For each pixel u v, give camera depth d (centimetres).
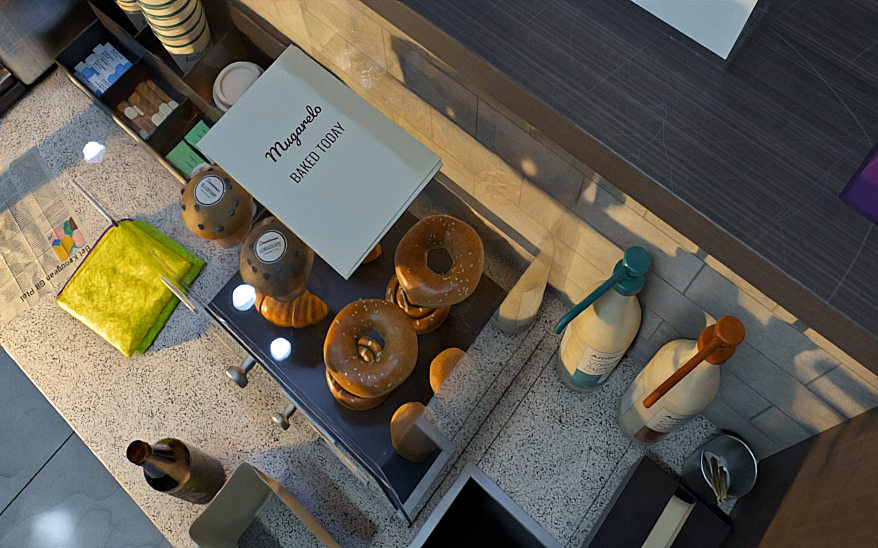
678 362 71.8
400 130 60.9
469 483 166.7
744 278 35.3
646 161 35.4
